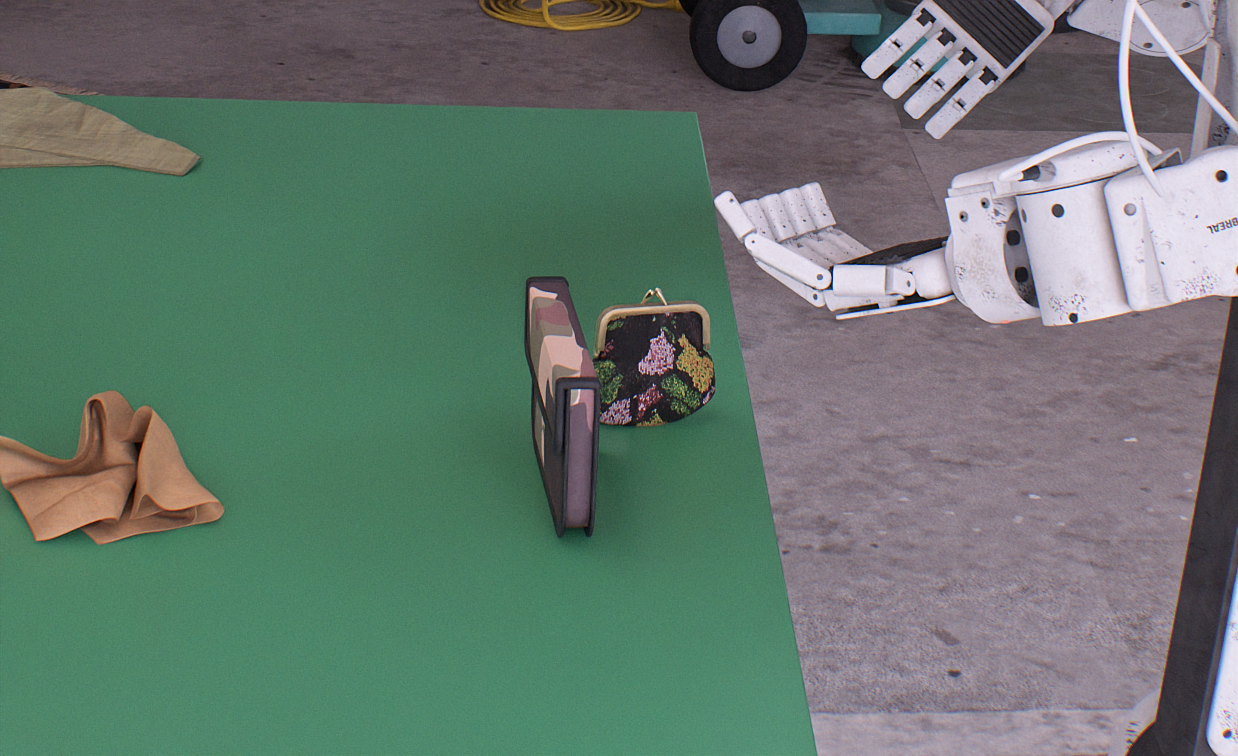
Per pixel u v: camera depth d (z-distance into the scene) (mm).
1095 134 1870
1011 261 1981
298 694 1784
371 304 2369
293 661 1822
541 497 2054
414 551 1969
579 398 1957
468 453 2116
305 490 2049
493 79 5763
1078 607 3803
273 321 2328
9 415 2141
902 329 4663
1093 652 3690
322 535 1985
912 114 2301
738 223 1978
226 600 1893
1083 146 1947
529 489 2065
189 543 1965
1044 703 3565
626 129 2793
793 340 4606
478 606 1900
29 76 5670
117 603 1881
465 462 2102
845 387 4444
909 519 4032
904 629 3735
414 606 1897
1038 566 3910
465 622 1879
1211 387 4485
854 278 1954
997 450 4250
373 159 2688
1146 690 3601
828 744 3460
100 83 5648
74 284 2381
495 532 2001
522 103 5634
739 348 2314
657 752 1737
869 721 3514
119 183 2603
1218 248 1862
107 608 1874
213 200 2574
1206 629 2116
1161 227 1867
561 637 1866
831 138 5510
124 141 2688
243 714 1758
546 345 2011
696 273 2458
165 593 1897
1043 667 3650
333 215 2551
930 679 3615
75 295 2360
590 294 2407
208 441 2116
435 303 2376
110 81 5661
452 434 2145
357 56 5866
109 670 1800
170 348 2269
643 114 2835
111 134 2702
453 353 2283
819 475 4154
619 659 1842
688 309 2164
